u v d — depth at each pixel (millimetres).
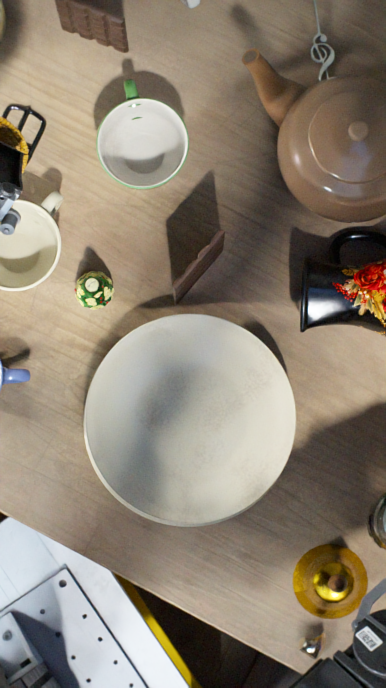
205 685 2685
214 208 1979
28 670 2142
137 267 1973
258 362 1931
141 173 1975
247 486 1919
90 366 1963
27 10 1999
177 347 1937
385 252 1974
